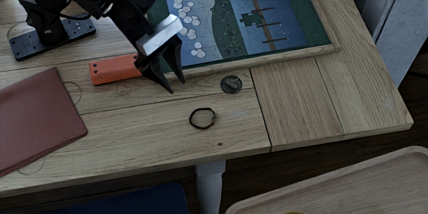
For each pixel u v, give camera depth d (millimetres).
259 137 967
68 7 1177
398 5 1213
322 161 1780
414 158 920
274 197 863
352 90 1035
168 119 991
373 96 1026
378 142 1825
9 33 1128
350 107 1010
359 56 1090
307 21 1137
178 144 958
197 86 1039
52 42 1085
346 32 1131
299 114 999
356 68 1070
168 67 1058
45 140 957
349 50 1100
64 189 1716
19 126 977
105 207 1201
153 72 903
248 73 1060
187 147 954
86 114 998
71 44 1108
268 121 988
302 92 1031
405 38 1342
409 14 1253
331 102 1017
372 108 1008
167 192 1224
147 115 997
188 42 1097
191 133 972
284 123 986
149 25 820
